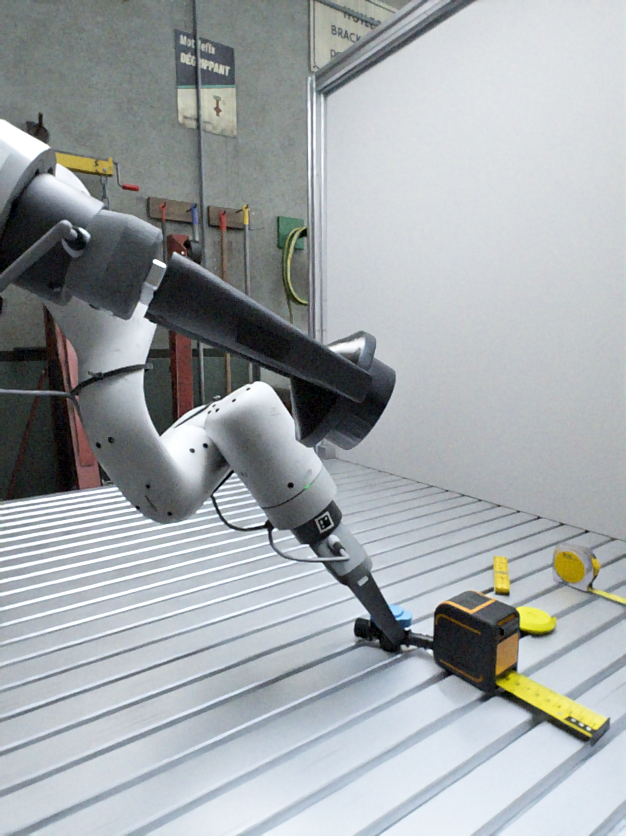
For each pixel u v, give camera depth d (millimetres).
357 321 1397
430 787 400
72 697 510
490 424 1080
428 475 1236
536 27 925
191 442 501
